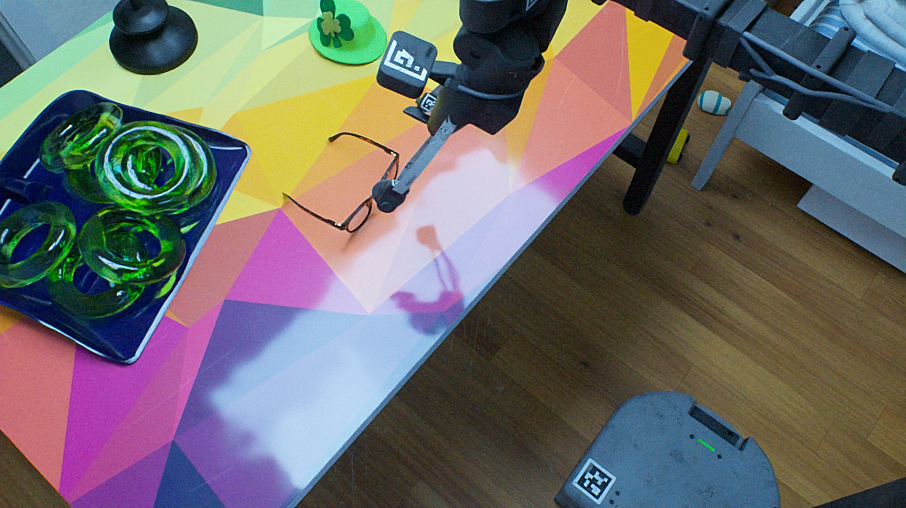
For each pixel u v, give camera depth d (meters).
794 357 1.688
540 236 1.828
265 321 0.959
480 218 1.027
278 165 1.067
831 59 0.541
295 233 1.017
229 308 0.967
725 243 1.819
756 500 1.395
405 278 0.986
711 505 1.390
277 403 0.910
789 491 1.556
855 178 1.527
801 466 1.579
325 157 1.073
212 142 1.073
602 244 1.818
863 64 0.545
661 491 1.402
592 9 1.202
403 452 1.591
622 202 1.841
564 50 1.164
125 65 1.132
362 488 1.558
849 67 0.546
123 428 0.897
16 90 1.127
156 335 0.950
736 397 1.646
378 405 0.911
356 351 0.940
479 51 0.653
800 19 1.425
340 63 1.152
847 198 1.579
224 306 0.968
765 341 1.705
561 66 1.149
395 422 1.620
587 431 1.611
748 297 1.754
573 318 1.730
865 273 1.783
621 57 1.157
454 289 0.979
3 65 2.069
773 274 1.781
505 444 1.599
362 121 1.102
